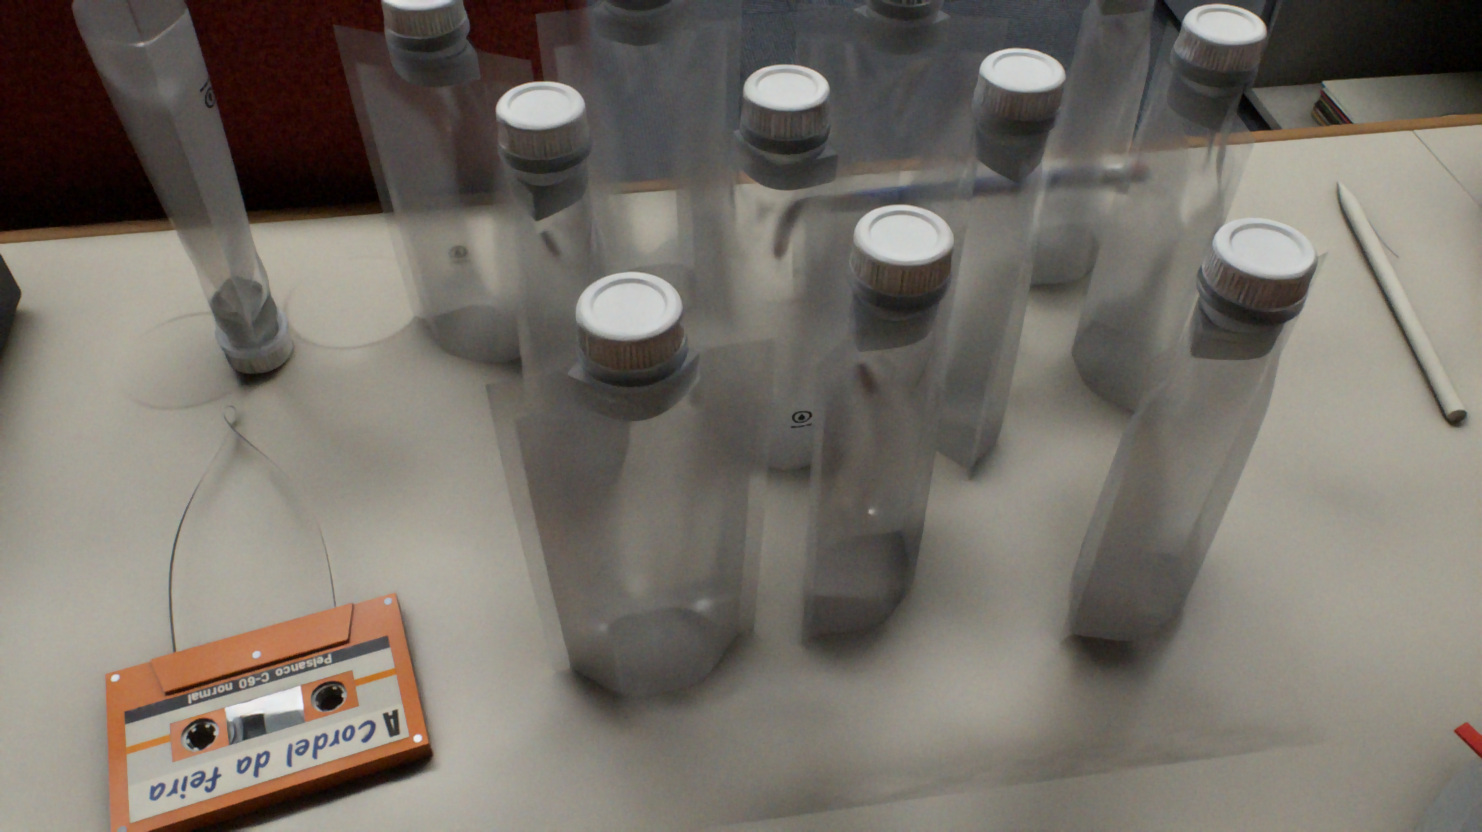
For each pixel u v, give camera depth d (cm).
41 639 45.2
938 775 41.9
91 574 47.2
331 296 58.3
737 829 40.5
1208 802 41.3
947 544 48.6
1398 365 55.8
